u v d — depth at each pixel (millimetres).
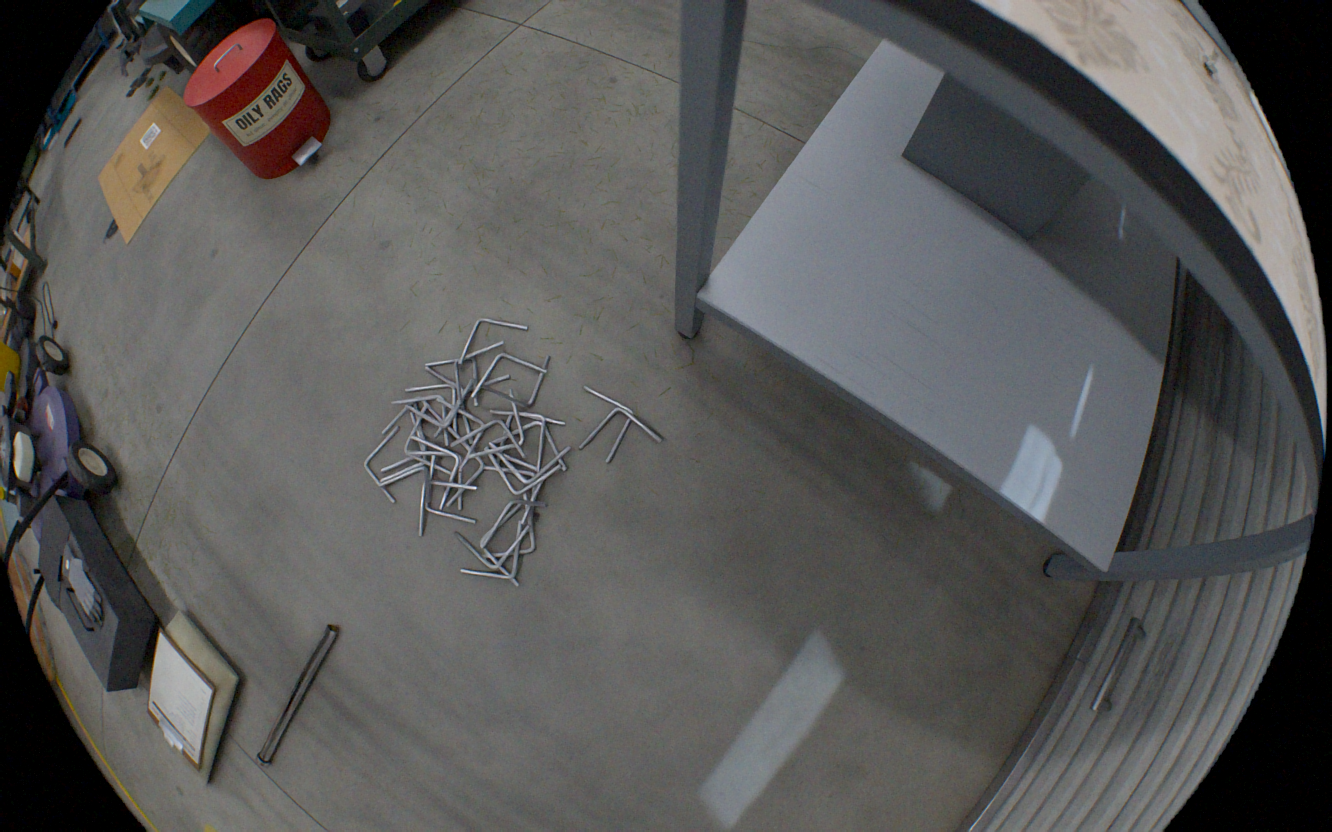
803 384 1103
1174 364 1044
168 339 1172
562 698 958
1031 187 816
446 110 1312
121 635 783
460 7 1440
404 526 1045
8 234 832
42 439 930
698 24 401
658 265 1175
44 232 1389
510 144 1271
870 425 1079
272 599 1002
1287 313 183
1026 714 905
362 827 865
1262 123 254
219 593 1001
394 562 1026
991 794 830
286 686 951
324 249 1214
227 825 818
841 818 873
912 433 848
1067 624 952
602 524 1042
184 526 1041
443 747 928
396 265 1193
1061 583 977
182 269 1228
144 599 986
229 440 1095
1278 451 526
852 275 909
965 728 910
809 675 959
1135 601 836
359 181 1265
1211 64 233
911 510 1034
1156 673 640
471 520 1037
